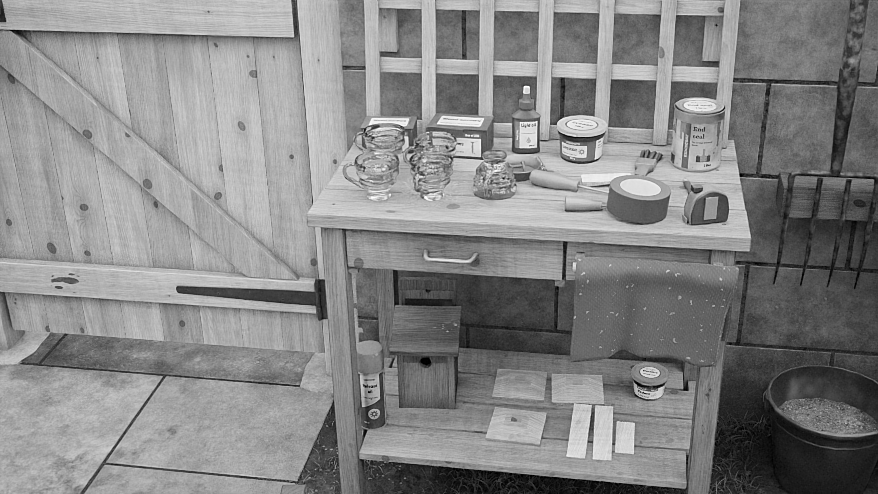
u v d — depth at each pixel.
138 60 2.759
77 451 2.791
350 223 2.156
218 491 2.637
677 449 2.422
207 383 3.052
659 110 2.408
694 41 2.425
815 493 2.532
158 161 2.853
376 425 2.498
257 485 2.653
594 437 2.440
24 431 2.873
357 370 2.378
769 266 2.637
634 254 2.111
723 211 2.073
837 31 2.363
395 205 2.190
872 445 2.446
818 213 2.451
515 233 2.103
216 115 2.791
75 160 2.921
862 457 2.461
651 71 2.395
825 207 2.442
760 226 2.593
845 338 2.684
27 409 2.961
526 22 2.471
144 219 2.966
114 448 2.802
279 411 2.925
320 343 3.047
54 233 3.037
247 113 2.772
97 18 2.697
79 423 2.899
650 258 2.108
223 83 2.747
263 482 2.663
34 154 2.935
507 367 2.721
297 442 2.803
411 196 2.227
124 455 2.772
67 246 3.049
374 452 2.431
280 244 2.927
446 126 2.380
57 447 2.808
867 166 2.483
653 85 2.485
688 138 2.274
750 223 2.594
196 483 2.665
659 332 2.121
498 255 2.157
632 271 2.066
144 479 2.683
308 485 2.654
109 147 2.860
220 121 2.795
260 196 2.872
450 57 2.539
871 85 2.405
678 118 2.279
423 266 2.197
